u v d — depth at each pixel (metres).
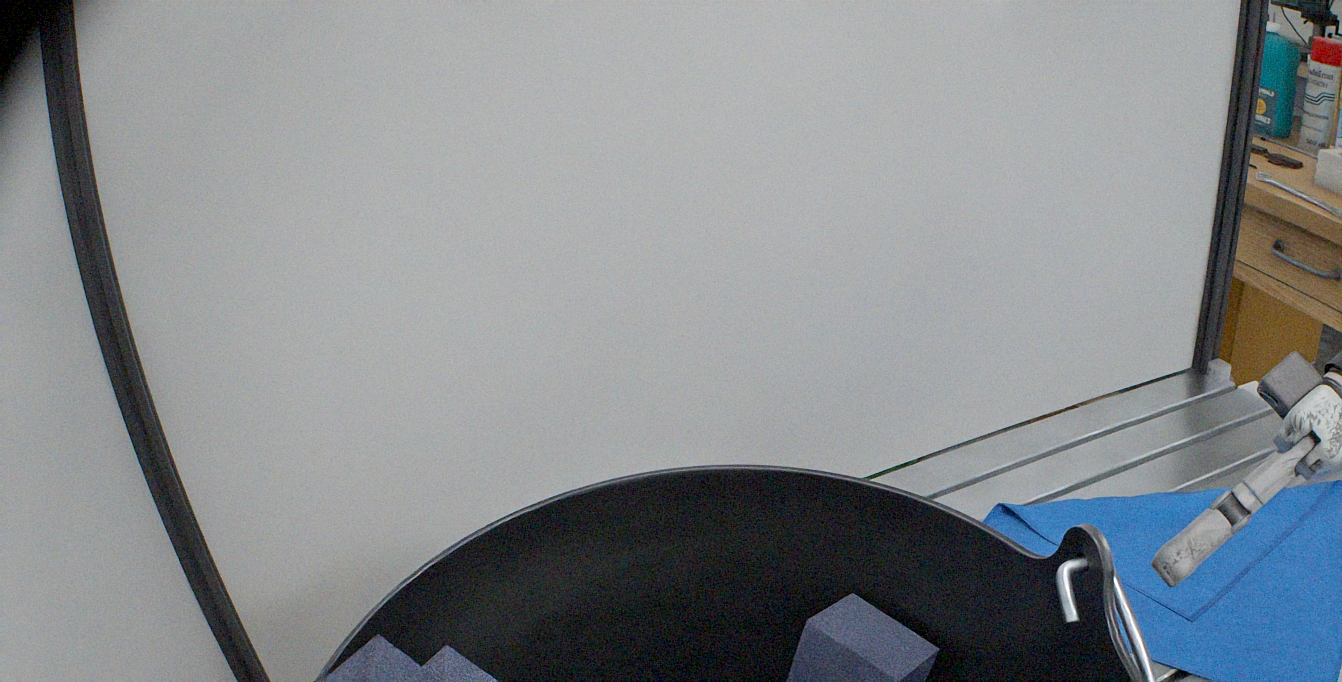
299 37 0.385
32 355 0.273
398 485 0.597
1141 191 0.846
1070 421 0.938
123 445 0.412
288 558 0.567
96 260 0.358
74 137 0.306
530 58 0.486
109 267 0.368
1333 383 0.450
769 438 0.773
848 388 0.791
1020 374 0.895
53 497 0.284
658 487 0.454
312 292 0.485
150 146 0.358
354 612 0.624
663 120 0.566
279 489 0.538
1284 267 1.584
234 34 0.355
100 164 0.339
